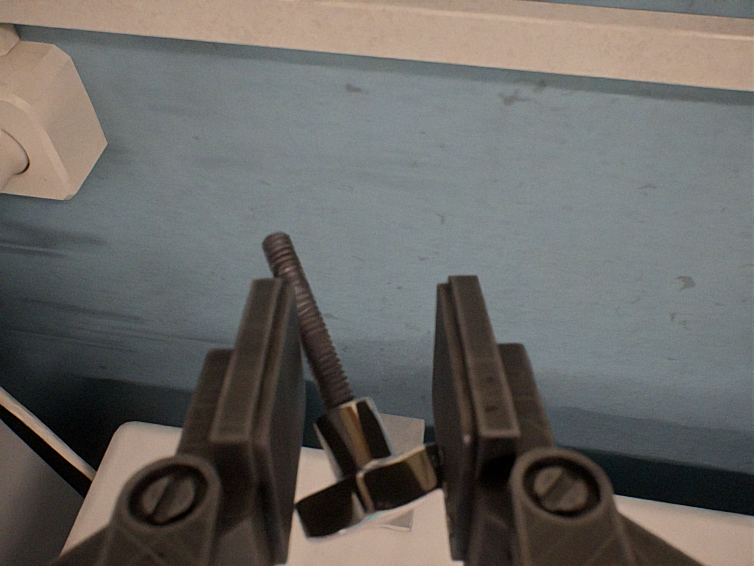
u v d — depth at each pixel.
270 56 0.317
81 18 0.299
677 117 0.308
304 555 0.396
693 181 0.336
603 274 0.403
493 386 0.089
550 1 0.274
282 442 0.097
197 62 0.327
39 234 0.467
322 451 0.441
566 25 0.264
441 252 0.411
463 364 0.095
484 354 0.095
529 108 0.317
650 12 0.267
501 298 0.439
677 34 0.260
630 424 0.546
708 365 0.461
